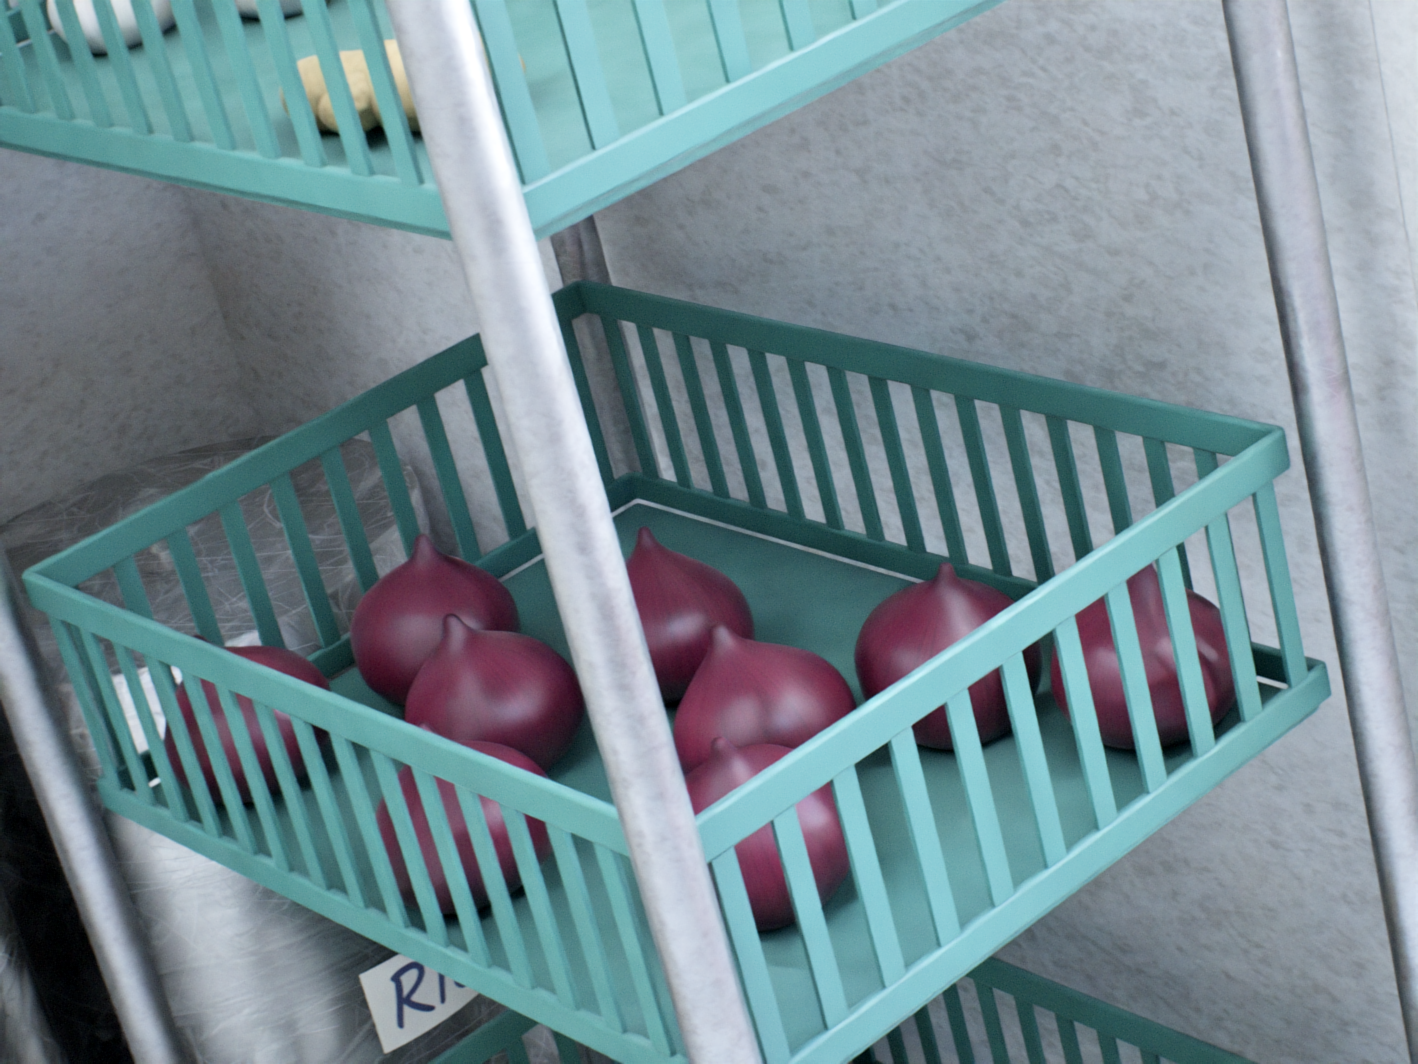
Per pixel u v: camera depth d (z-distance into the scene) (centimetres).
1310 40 99.5
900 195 117.7
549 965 94.9
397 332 149.8
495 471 125.1
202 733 106.5
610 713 82.0
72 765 114.9
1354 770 113.0
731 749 97.7
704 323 120.9
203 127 94.6
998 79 111.0
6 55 95.2
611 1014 93.3
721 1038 86.0
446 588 115.6
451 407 149.1
